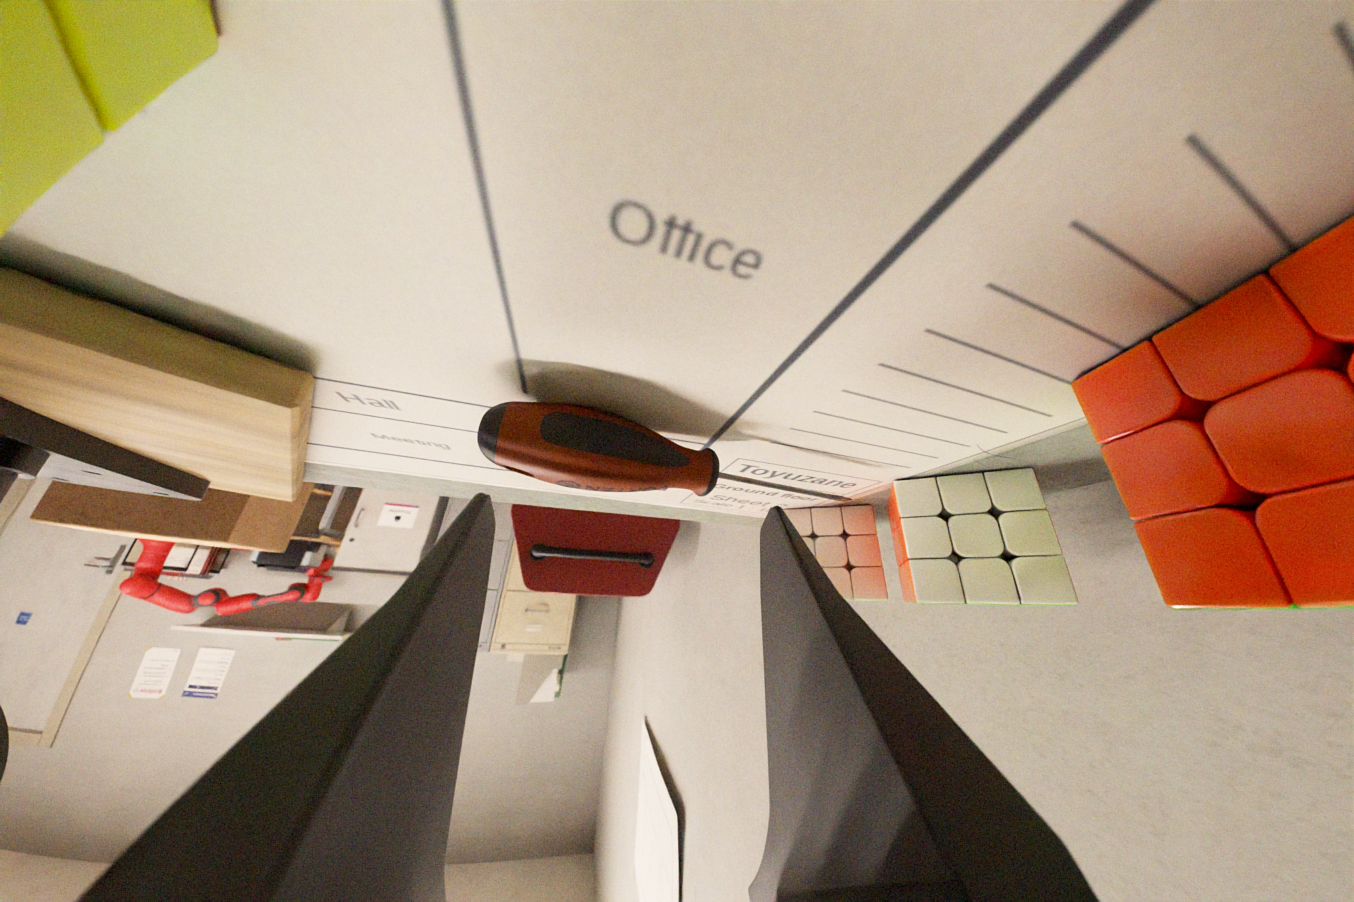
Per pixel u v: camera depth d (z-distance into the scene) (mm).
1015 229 53
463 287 68
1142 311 66
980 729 212
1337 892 88
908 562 152
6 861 1442
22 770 1658
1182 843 126
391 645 52
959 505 151
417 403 115
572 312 74
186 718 1991
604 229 56
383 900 50
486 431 94
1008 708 199
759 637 509
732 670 582
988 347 78
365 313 76
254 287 69
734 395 103
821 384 96
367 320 78
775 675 89
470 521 75
